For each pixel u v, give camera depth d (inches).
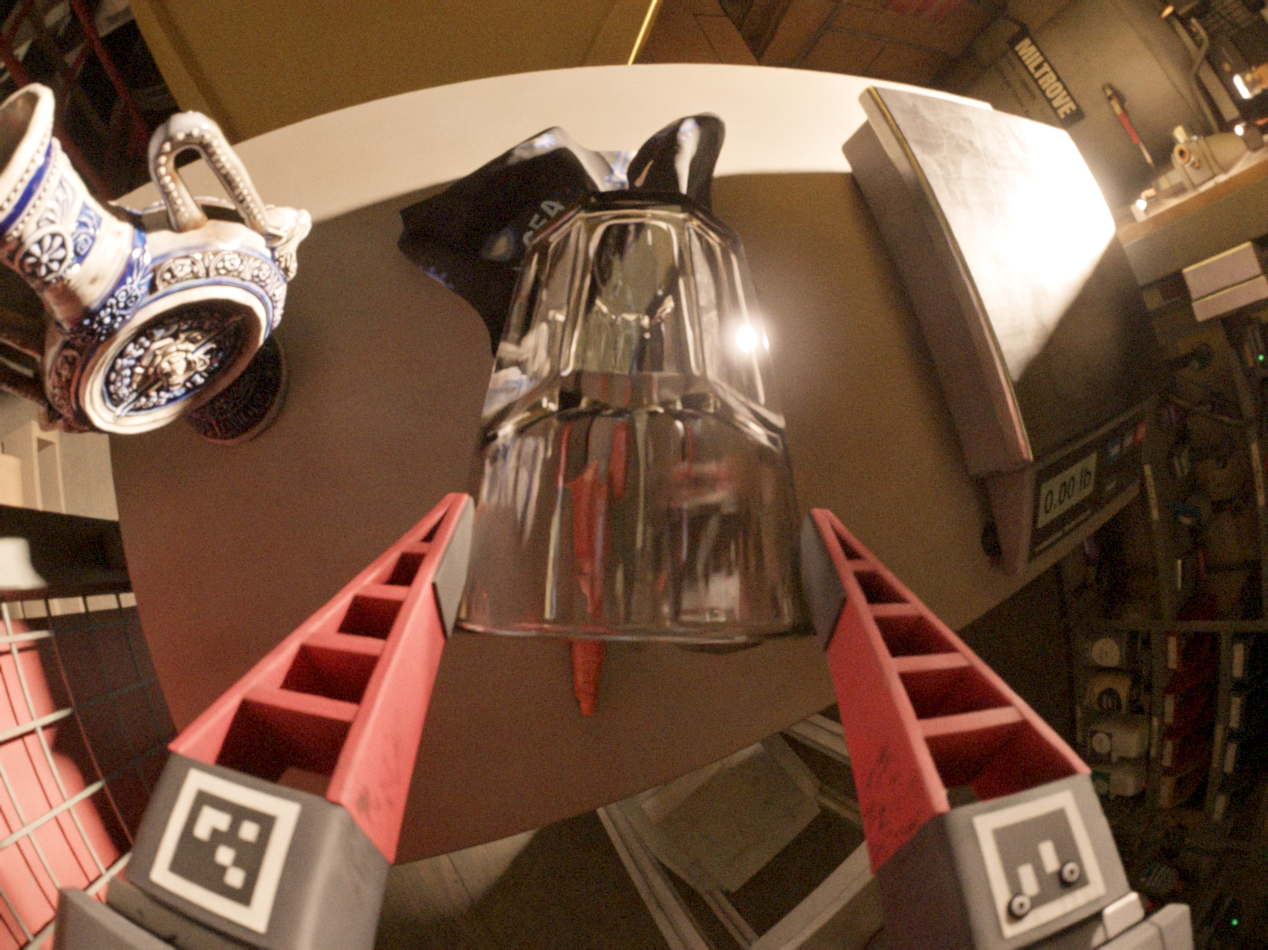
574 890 45.11
